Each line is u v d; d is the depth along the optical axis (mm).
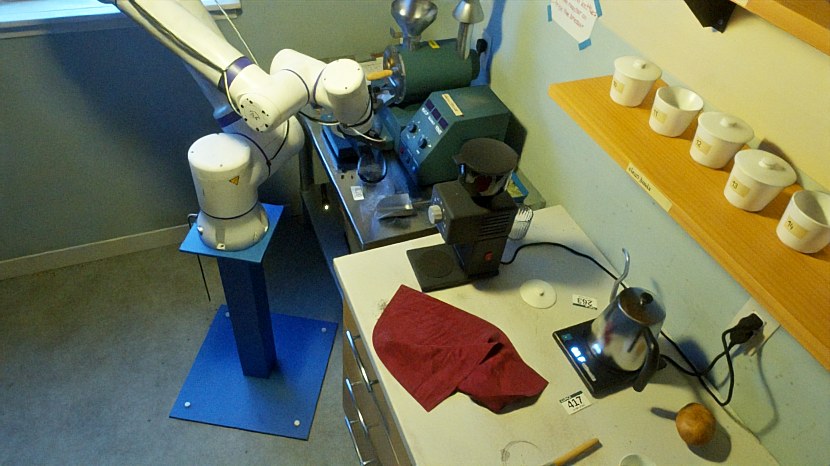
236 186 1436
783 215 859
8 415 1957
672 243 1279
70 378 2074
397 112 1765
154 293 2378
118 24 1853
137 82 2021
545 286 1405
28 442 1898
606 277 1454
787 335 1059
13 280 2363
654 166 977
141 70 1997
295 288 2462
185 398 2044
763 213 910
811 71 920
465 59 1718
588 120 1065
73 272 2419
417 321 1302
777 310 777
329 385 2144
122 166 2227
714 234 863
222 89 1258
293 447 1964
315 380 2141
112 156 2181
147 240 2511
